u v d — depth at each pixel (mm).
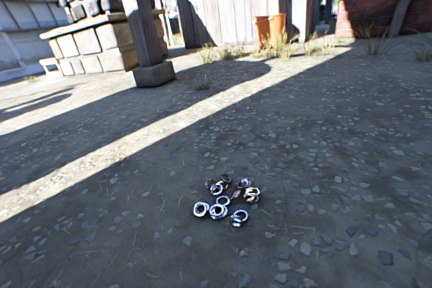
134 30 939
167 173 435
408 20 1501
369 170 358
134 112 772
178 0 1986
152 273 258
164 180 418
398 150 391
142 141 569
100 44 1527
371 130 465
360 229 267
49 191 432
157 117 696
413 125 458
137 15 887
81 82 1566
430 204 281
